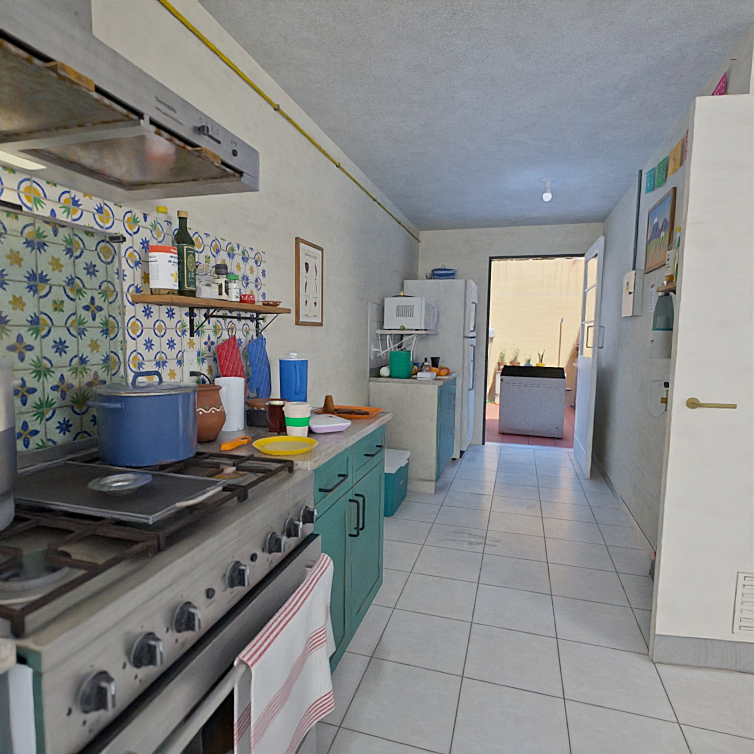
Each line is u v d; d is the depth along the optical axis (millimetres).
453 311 4627
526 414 5950
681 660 1830
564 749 1465
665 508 1786
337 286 3123
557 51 1978
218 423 1476
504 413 6046
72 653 581
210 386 1549
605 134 2784
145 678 703
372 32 1871
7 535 801
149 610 705
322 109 2524
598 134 2785
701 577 1792
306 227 2642
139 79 856
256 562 997
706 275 1691
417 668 1810
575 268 8475
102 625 622
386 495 3277
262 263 2204
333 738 1493
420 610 2190
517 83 2234
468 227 5256
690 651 1822
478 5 1709
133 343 1487
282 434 1622
